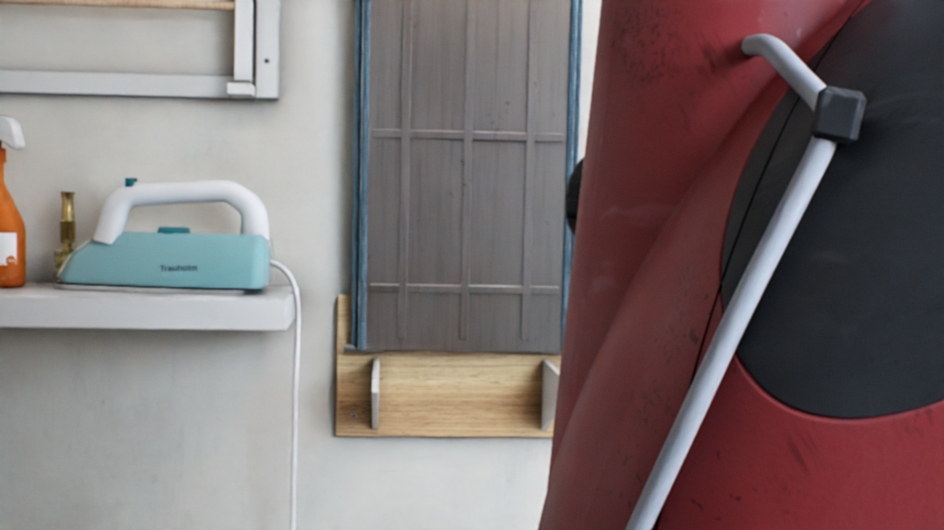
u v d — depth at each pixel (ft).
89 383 5.157
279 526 5.259
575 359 1.123
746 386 0.875
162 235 4.739
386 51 4.963
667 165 1.045
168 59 5.099
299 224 5.185
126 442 5.185
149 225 5.136
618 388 0.998
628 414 0.973
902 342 0.826
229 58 5.118
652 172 1.054
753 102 1.014
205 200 4.788
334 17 5.142
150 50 5.091
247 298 4.541
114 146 5.104
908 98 0.842
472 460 5.308
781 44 0.920
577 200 1.212
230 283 4.663
